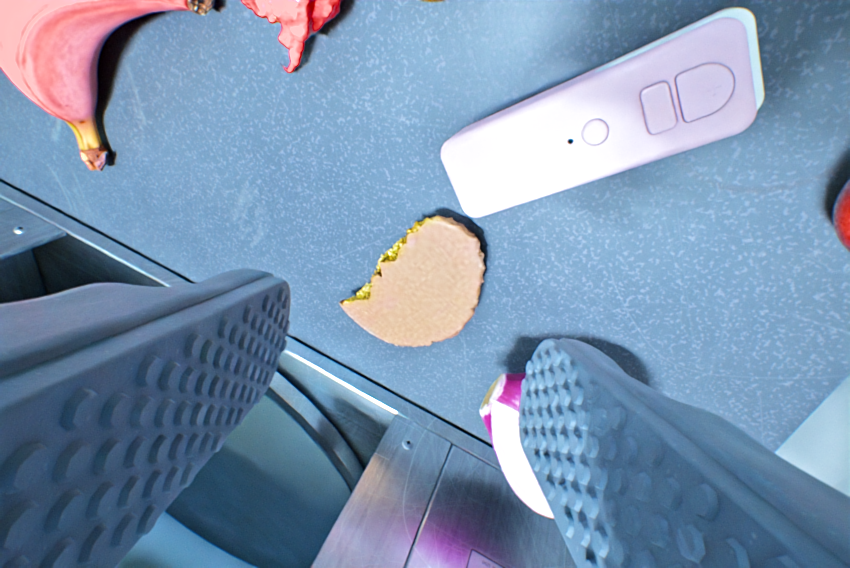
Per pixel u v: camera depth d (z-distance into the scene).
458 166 0.165
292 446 0.308
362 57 0.184
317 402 0.299
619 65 0.133
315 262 0.253
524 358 0.234
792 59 0.138
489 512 0.243
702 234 0.172
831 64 0.136
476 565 0.219
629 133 0.139
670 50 0.125
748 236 0.167
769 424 0.203
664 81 0.129
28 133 0.286
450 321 0.223
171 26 0.209
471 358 0.247
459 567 0.217
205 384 0.054
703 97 0.127
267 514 0.383
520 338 0.228
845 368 0.179
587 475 0.061
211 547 0.478
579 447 0.065
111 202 0.292
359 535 0.214
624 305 0.198
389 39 0.177
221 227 0.266
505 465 0.201
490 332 0.233
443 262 0.206
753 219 0.163
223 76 0.213
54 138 0.280
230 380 0.064
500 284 0.216
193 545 0.474
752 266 0.171
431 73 0.178
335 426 0.306
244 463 0.349
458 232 0.196
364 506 0.225
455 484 0.249
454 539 0.226
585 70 0.158
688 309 0.189
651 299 0.192
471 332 0.238
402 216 0.217
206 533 0.465
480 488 0.252
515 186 0.161
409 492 0.237
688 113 0.130
